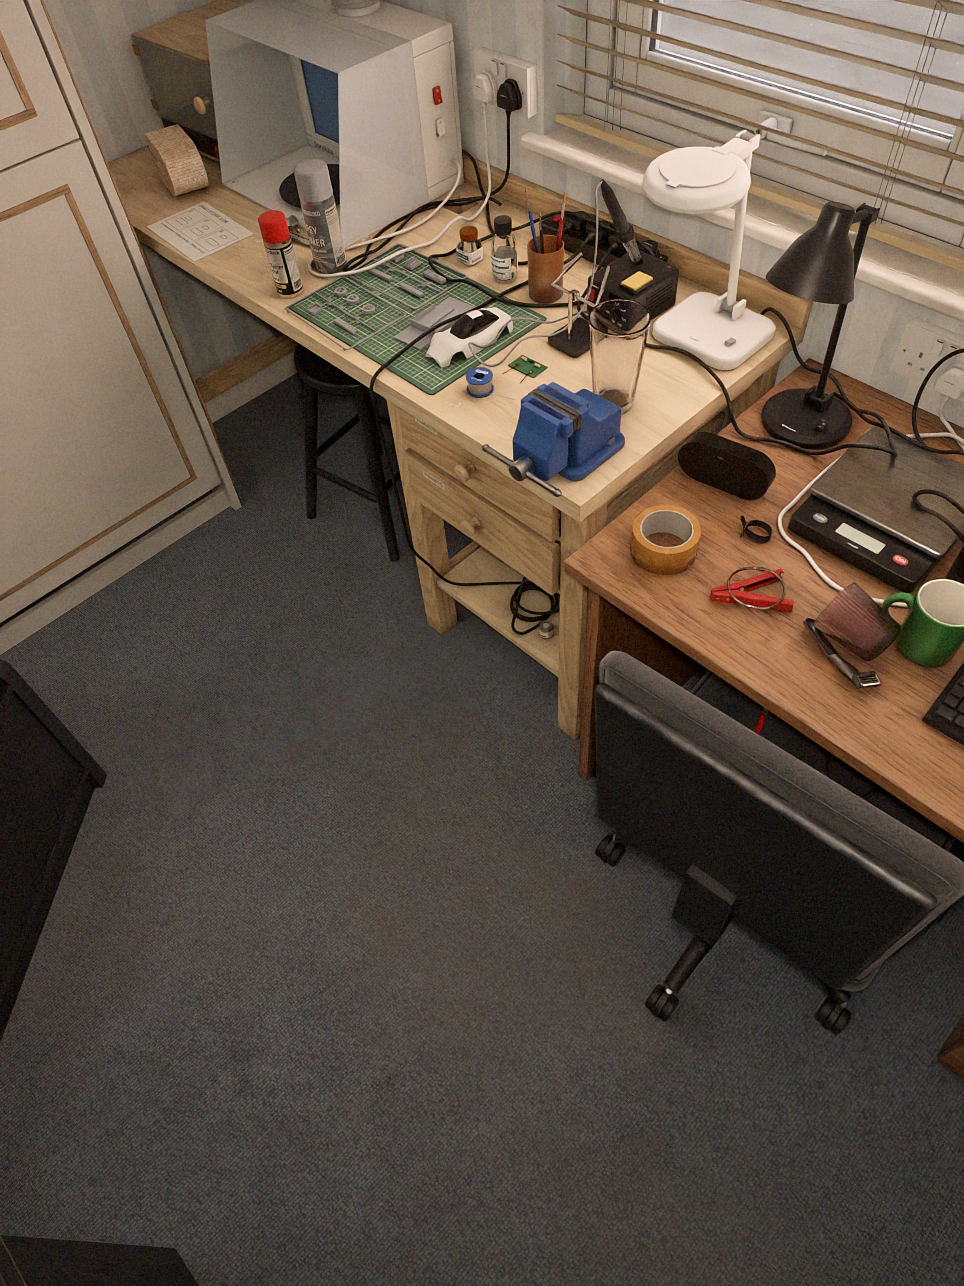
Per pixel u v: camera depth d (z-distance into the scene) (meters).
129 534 2.286
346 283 1.725
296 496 2.531
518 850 1.844
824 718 1.149
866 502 1.315
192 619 2.276
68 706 2.133
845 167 1.471
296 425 2.723
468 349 1.546
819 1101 1.533
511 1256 1.426
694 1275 1.397
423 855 1.849
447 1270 1.420
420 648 2.177
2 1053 1.660
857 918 0.934
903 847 0.829
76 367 1.932
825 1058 1.574
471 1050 1.616
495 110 1.789
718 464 1.378
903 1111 1.517
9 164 1.623
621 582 1.308
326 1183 1.502
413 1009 1.665
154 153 1.963
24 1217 1.498
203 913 1.801
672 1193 1.465
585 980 1.678
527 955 1.713
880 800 1.370
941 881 0.821
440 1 1.720
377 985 1.695
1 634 2.210
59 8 1.879
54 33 1.560
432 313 1.640
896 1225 1.421
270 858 1.865
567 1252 1.425
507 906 1.773
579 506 1.327
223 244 1.846
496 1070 1.593
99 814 1.952
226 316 2.594
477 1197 1.477
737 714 1.475
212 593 2.326
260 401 2.805
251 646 2.211
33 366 1.863
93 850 1.900
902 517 1.293
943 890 0.829
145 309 1.973
